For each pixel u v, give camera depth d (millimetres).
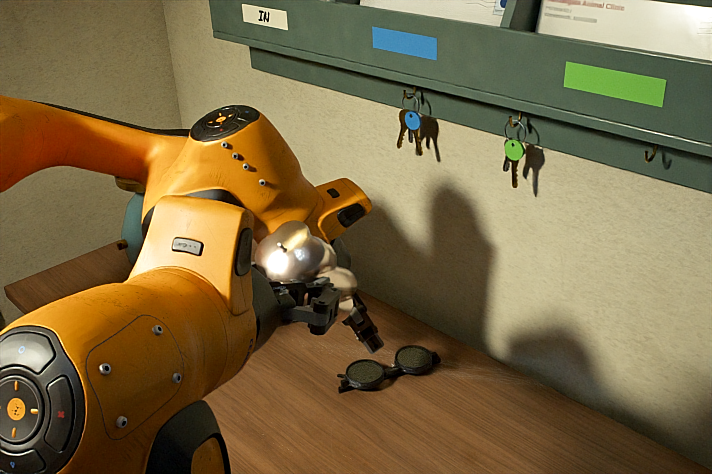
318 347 1023
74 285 1199
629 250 804
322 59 942
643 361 845
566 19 733
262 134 703
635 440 839
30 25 1170
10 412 324
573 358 922
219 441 403
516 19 737
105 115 1316
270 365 992
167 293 414
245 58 1199
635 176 765
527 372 991
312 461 832
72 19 1216
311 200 760
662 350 820
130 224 1205
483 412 892
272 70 1138
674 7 657
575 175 819
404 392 932
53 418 316
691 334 785
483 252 968
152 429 363
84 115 772
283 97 1163
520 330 972
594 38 715
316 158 1159
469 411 895
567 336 915
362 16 861
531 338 962
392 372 960
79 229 1352
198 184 709
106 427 327
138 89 1346
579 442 841
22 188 1249
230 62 1235
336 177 1140
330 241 784
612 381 889
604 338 874
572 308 893
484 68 761
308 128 1145
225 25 1072
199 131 702
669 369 823
